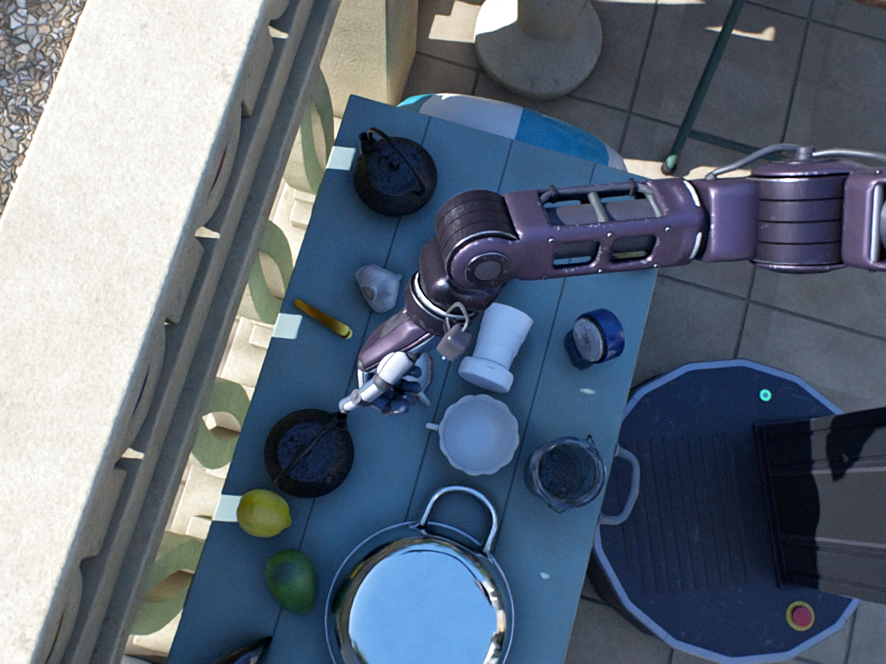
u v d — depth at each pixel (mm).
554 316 1191
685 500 1436
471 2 1853
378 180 1147
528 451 1156
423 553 1069
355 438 1149
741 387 1476
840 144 1832
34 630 677
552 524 1141
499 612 1066
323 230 1199
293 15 1009
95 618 899
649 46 1853
